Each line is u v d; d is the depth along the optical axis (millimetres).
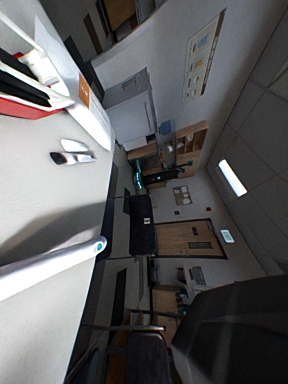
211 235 2852
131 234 781
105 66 1693
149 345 571
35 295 160
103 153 367
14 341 148
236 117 2209
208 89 1978
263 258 2292
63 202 203
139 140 2349
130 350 576
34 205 166
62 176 211
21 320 151
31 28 248
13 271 120
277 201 1737
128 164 2615
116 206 1666
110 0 3060
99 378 1079
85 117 269
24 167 166
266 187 1835
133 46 1576
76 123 278
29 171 170
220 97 2098
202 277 2483
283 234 1795
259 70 1807
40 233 167
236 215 2704
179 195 3684
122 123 1591
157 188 4134
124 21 3212
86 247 176
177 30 1526
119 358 1236
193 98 2049
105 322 1156
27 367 158
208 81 1899
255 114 1854
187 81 1860
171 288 2480
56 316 180
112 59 1647
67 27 1536
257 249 2360
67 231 202
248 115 1963
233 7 1501
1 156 152
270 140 1683
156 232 3312
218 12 1499
